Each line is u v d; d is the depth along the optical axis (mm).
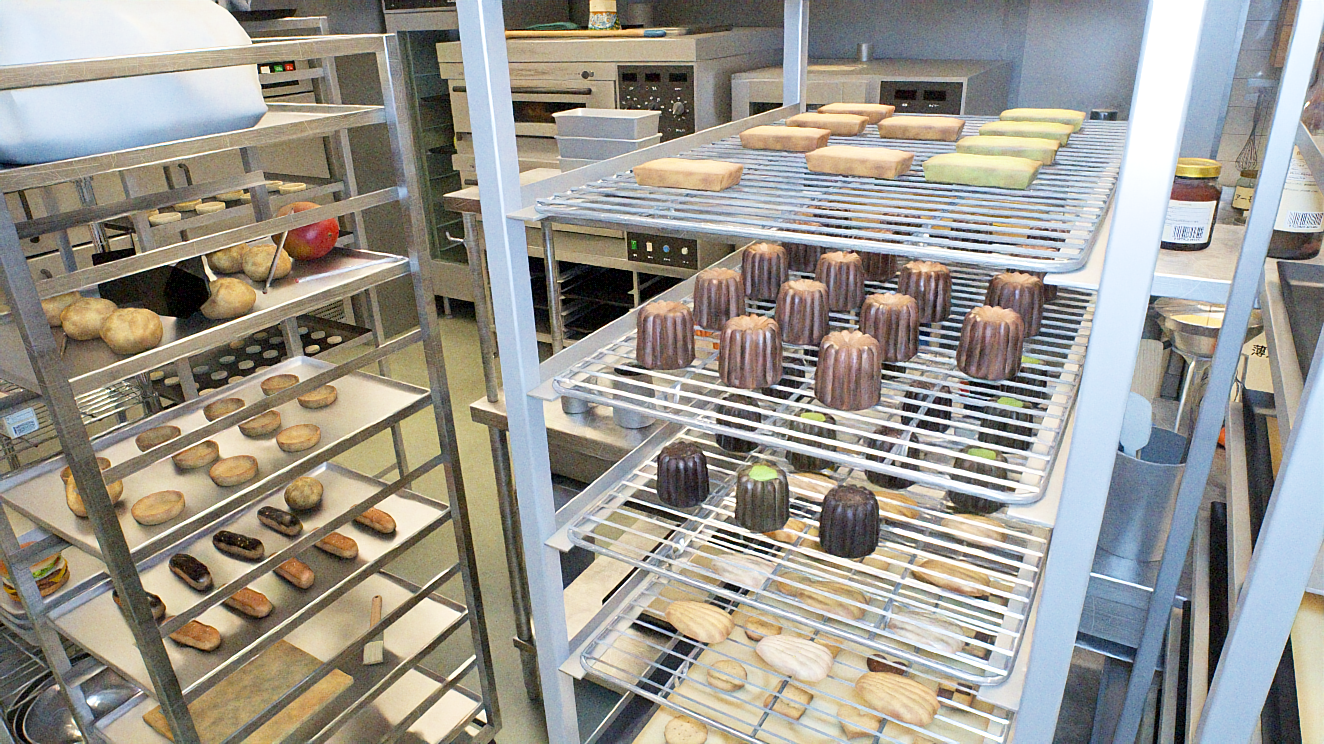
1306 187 1010
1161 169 412
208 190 1519
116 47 1028
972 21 3424
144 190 3338
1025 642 636
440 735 1800
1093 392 469
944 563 919
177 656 1320
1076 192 621
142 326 1124
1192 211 1074
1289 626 459
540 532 776
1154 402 1678
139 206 1420
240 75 1190
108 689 1955
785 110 1070
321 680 1593
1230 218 2947
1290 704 566
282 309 1249
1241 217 2715
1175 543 1058
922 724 733
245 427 1446
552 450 1839
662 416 658
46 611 1407
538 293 4169
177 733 1199
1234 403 978
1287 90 832
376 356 1422
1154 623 1111
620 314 4077
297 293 1351
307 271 1465
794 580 1177
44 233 1281
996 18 3374
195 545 1600
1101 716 1618
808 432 846
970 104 2855
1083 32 3231
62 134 1019
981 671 1017
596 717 2080
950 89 2788
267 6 3899
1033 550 739
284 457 1379
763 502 756
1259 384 2806
